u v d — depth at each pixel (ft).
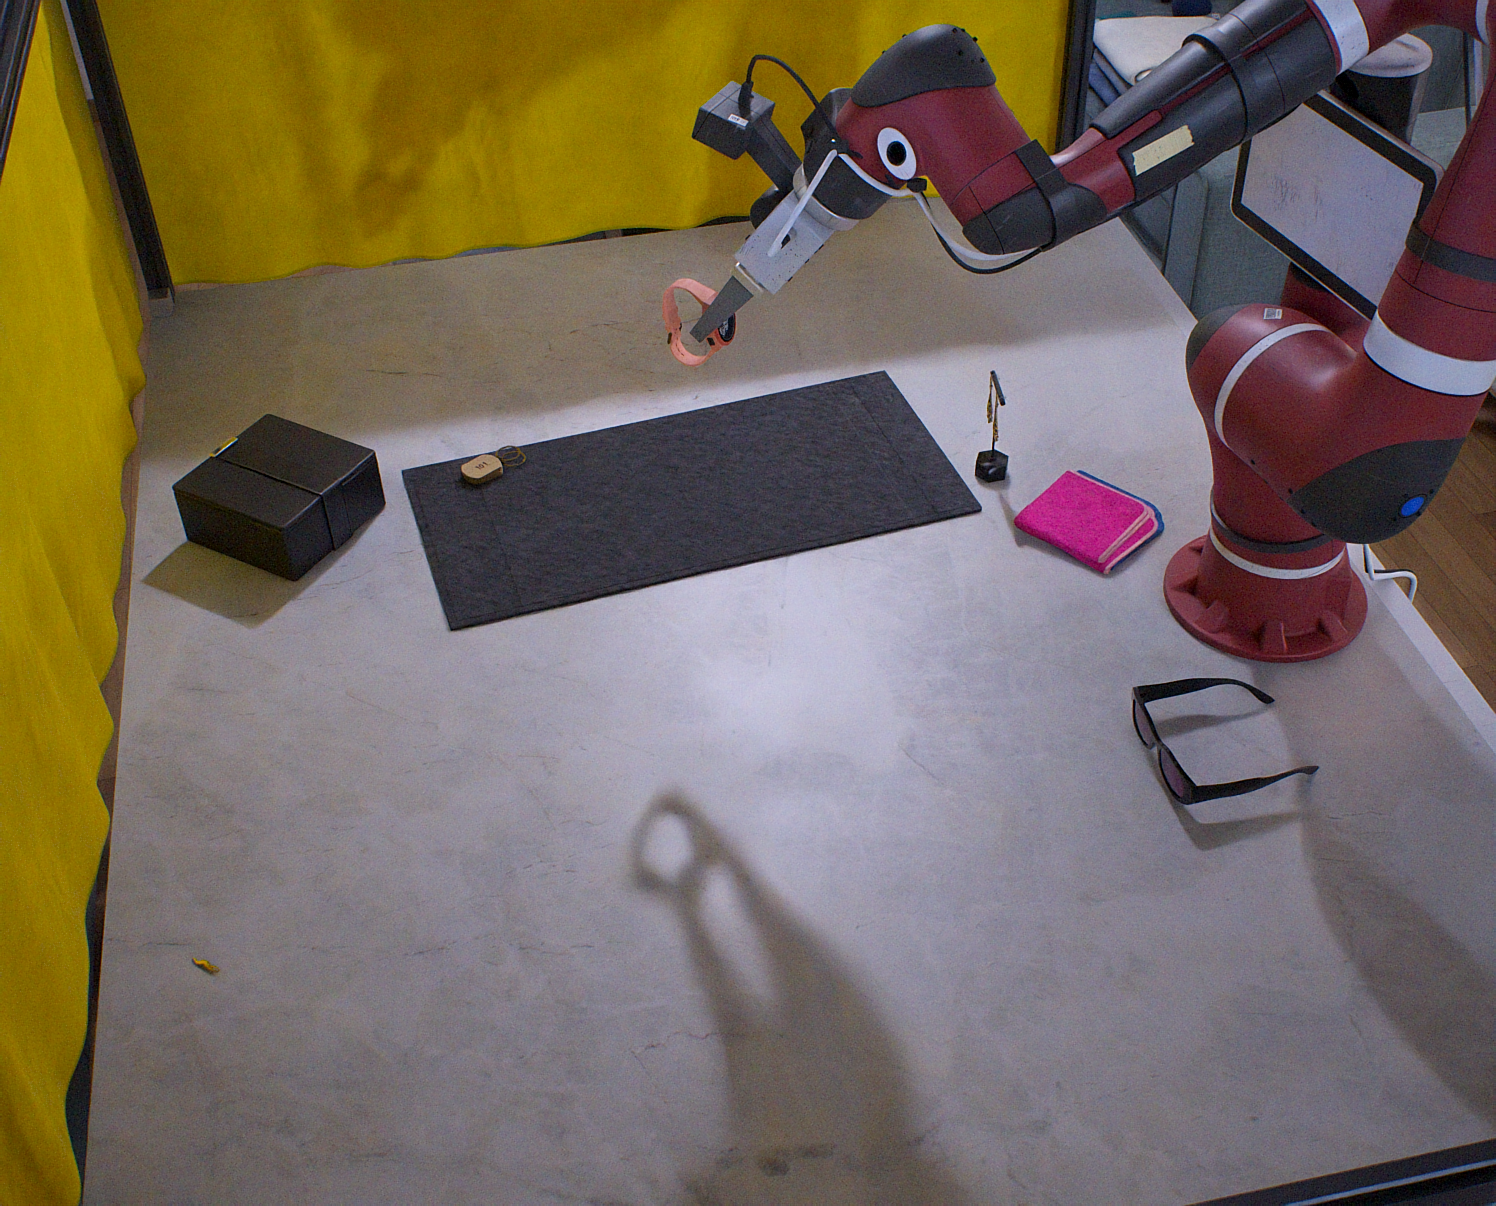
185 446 7.029
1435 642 6.039
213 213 7.736
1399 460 4.798
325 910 5.244
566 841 5.429
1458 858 5.308
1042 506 6.536
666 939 5.138
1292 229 5.356
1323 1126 4.634
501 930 5.175
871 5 7.802
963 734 5.740
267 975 5.069
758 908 5.217
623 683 5.952
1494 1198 2.440
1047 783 5.570
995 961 5.055
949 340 7.497
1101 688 5.888
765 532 6.524
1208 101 4.593
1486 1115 4.649
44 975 4.639
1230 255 10.765
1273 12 4.580
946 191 4.765
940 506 6.620
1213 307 10.986
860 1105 4.709
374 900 5.269
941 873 5.304
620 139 7.972
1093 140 4.658
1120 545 6.384
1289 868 5.292
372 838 5.453
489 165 7.905
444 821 5.500
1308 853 5.334
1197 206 10.608
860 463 6.832
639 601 6.267
